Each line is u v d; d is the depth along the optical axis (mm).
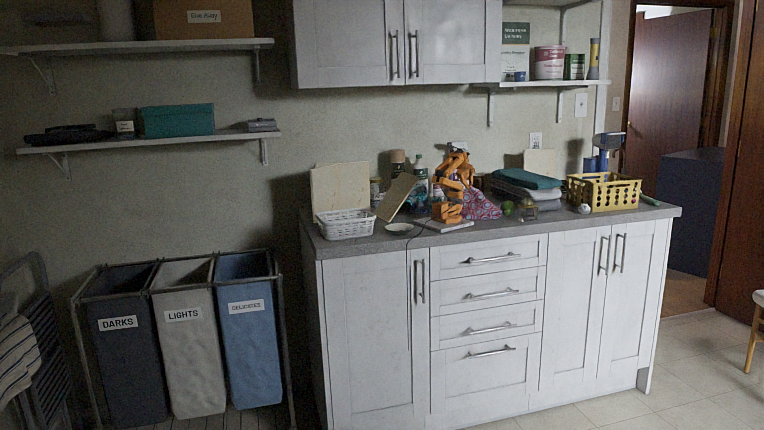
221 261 2062
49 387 1784
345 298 1730
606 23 2324
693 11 4452
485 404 2083
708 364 2448
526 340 1974
